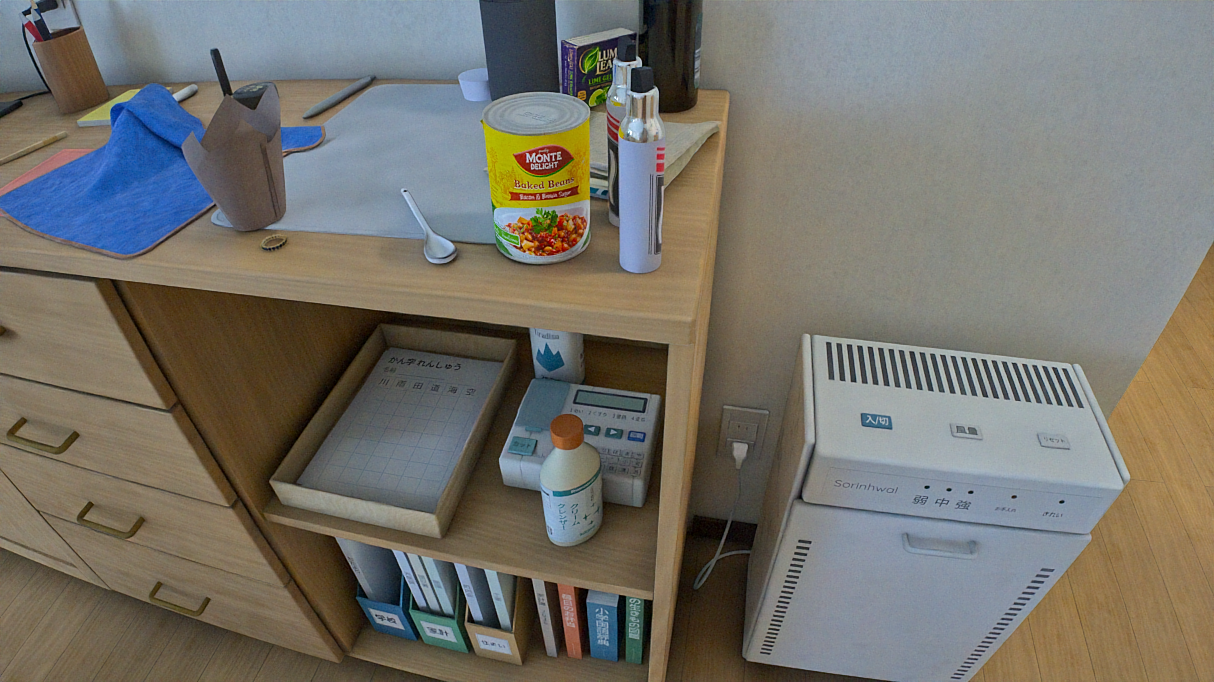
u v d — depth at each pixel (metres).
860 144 0.768
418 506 0.793
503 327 1.073
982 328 0.888
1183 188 0.698
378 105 0.757
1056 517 0.717
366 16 0.795
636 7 0.725
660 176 0.429
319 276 0.483
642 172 0.420
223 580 0.934
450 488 0.779
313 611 0.961
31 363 0.670
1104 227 0.755
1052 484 0.685
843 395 0.799
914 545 0.800
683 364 0.484
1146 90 0.645
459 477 0.805
